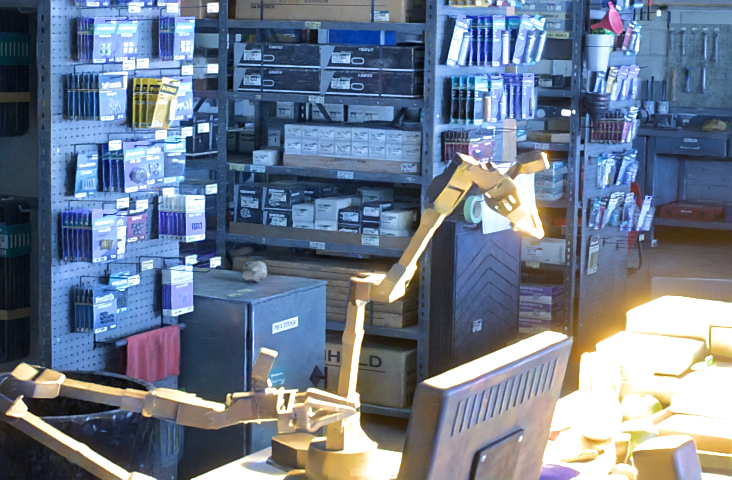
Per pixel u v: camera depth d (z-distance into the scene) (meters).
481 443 1.887
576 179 7.798
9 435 4.163
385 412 6.519
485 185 3.060
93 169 4.825
